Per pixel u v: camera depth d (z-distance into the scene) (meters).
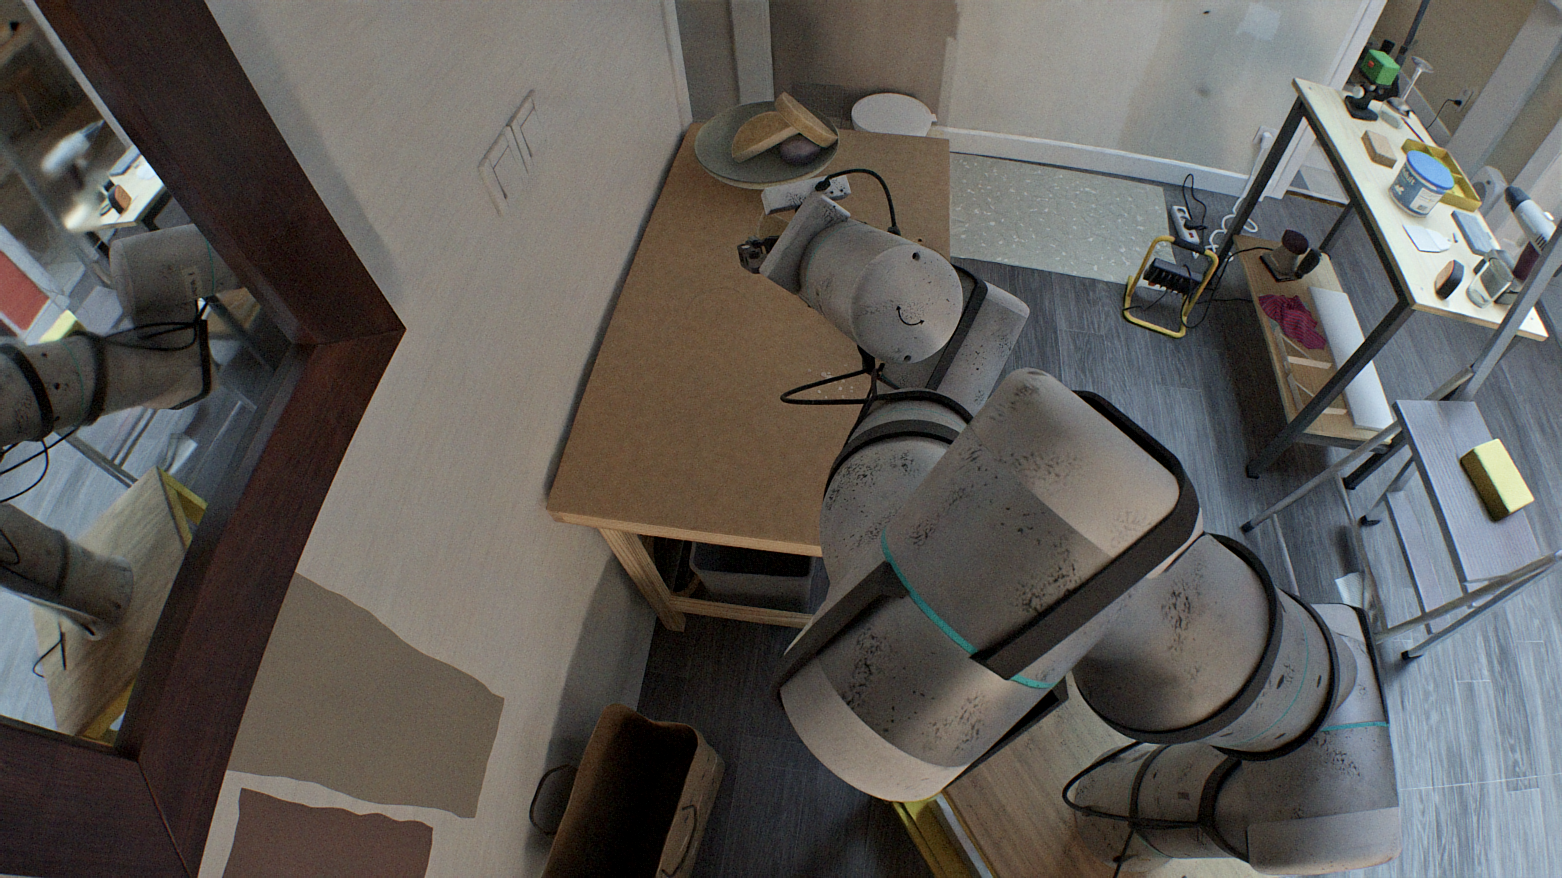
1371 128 1.428
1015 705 0.259
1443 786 1.320
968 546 0.247
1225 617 0.271
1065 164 2.508
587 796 1.086
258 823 0.455
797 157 1.269
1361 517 1.719
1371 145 1.348
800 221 0.641
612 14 0.994
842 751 0.271
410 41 0.558
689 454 1.019
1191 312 2.127
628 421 1.052
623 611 1.449
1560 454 1.799
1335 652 0.359
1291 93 2.020
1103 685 0.305
